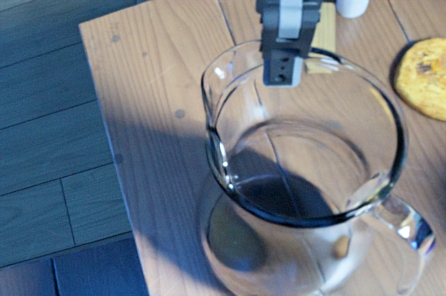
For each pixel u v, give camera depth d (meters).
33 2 1.682
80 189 1.467
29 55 1.627
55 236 1.443
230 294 0.576
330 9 0.631
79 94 1.554
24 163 1.525
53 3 1.665
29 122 1.560
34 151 1.529
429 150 0.578
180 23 0.684
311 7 0.280
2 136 1.565
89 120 1.523
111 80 0.680
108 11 1.616
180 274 0.592
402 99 0.599
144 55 0.681
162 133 0.645
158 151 0.640
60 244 1.433
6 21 1.681
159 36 0.685
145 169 0.636
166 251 0.603
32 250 1.444
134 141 0.650
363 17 0.637
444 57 0.590
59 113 1.549
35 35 1.644
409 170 0.576
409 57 0.599
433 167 0.572
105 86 0.679
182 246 0.601
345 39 0.633
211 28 0.673
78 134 1.517
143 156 0.642
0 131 1.571
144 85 0.669
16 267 0.956
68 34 1.621
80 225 1.437
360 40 0.629
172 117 0.649
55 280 0.938
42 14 1.662
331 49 0.617
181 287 0.588
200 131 0.636
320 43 0.622
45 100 1.571
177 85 0.660
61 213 1.458
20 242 1.458
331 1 0.651
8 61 1.636
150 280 0.597
